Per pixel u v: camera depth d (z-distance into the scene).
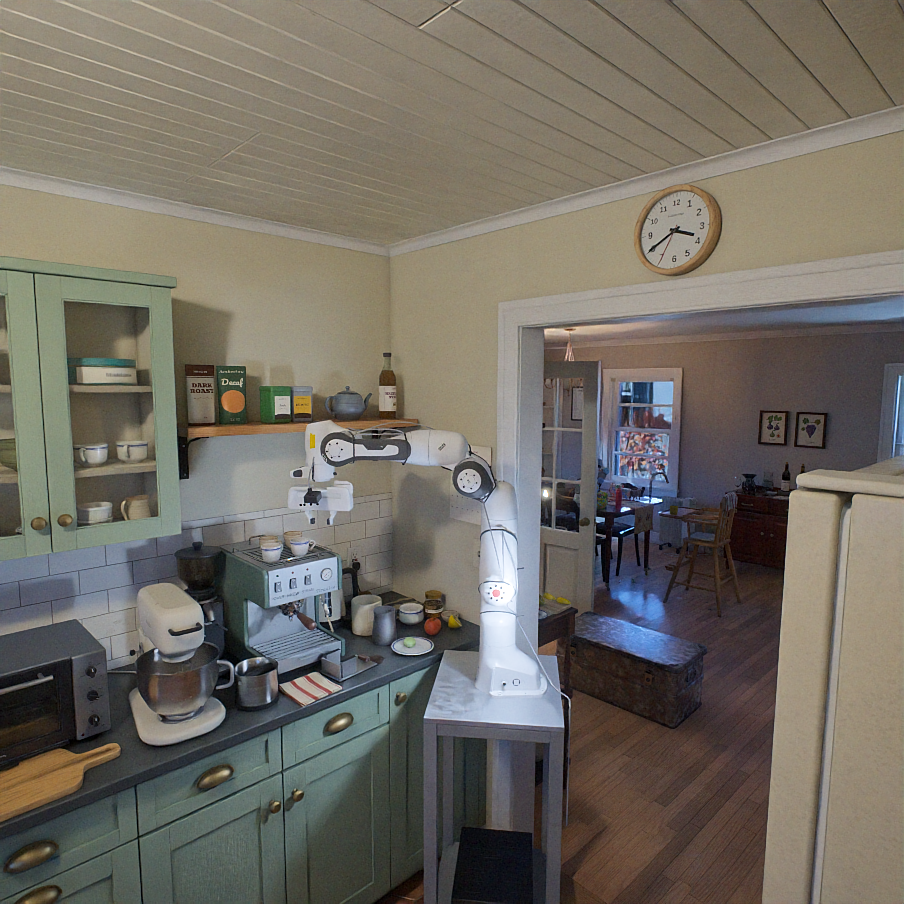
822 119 1.351
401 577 2.727
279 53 1.097
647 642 3.587
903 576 0.671
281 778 1.770
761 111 1.315
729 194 1.584
